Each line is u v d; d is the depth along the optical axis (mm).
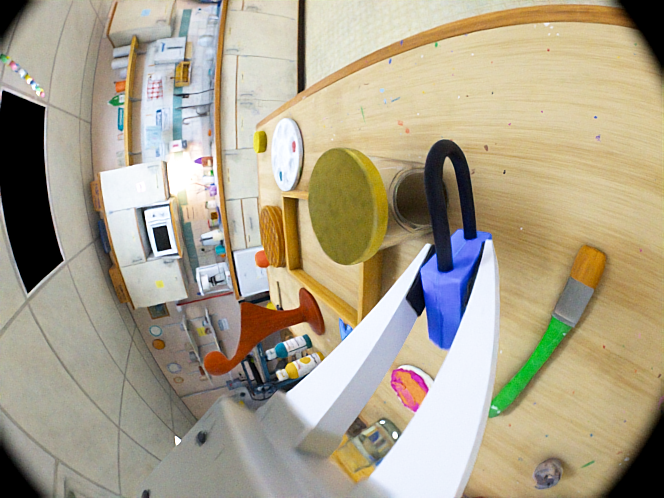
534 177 115
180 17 1333
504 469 118
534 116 100
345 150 144
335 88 296
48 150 679
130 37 1061
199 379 2581
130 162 1610
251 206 1991
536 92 91
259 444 54
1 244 297
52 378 458
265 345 3239
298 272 505
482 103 134
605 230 69
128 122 1455
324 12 1372
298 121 418
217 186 1816
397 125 222
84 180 1282
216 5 1470
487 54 111
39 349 445
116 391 1094
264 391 2479
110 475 431
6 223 339
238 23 1327
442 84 160
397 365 291
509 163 131
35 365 366
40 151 590
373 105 243
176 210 2008
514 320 143
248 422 65
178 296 2054
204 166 2127
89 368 872
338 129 314
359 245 150
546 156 102
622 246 57
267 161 628
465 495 156
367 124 261
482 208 162
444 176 189
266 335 458
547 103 87
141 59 1336
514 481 98
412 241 240
